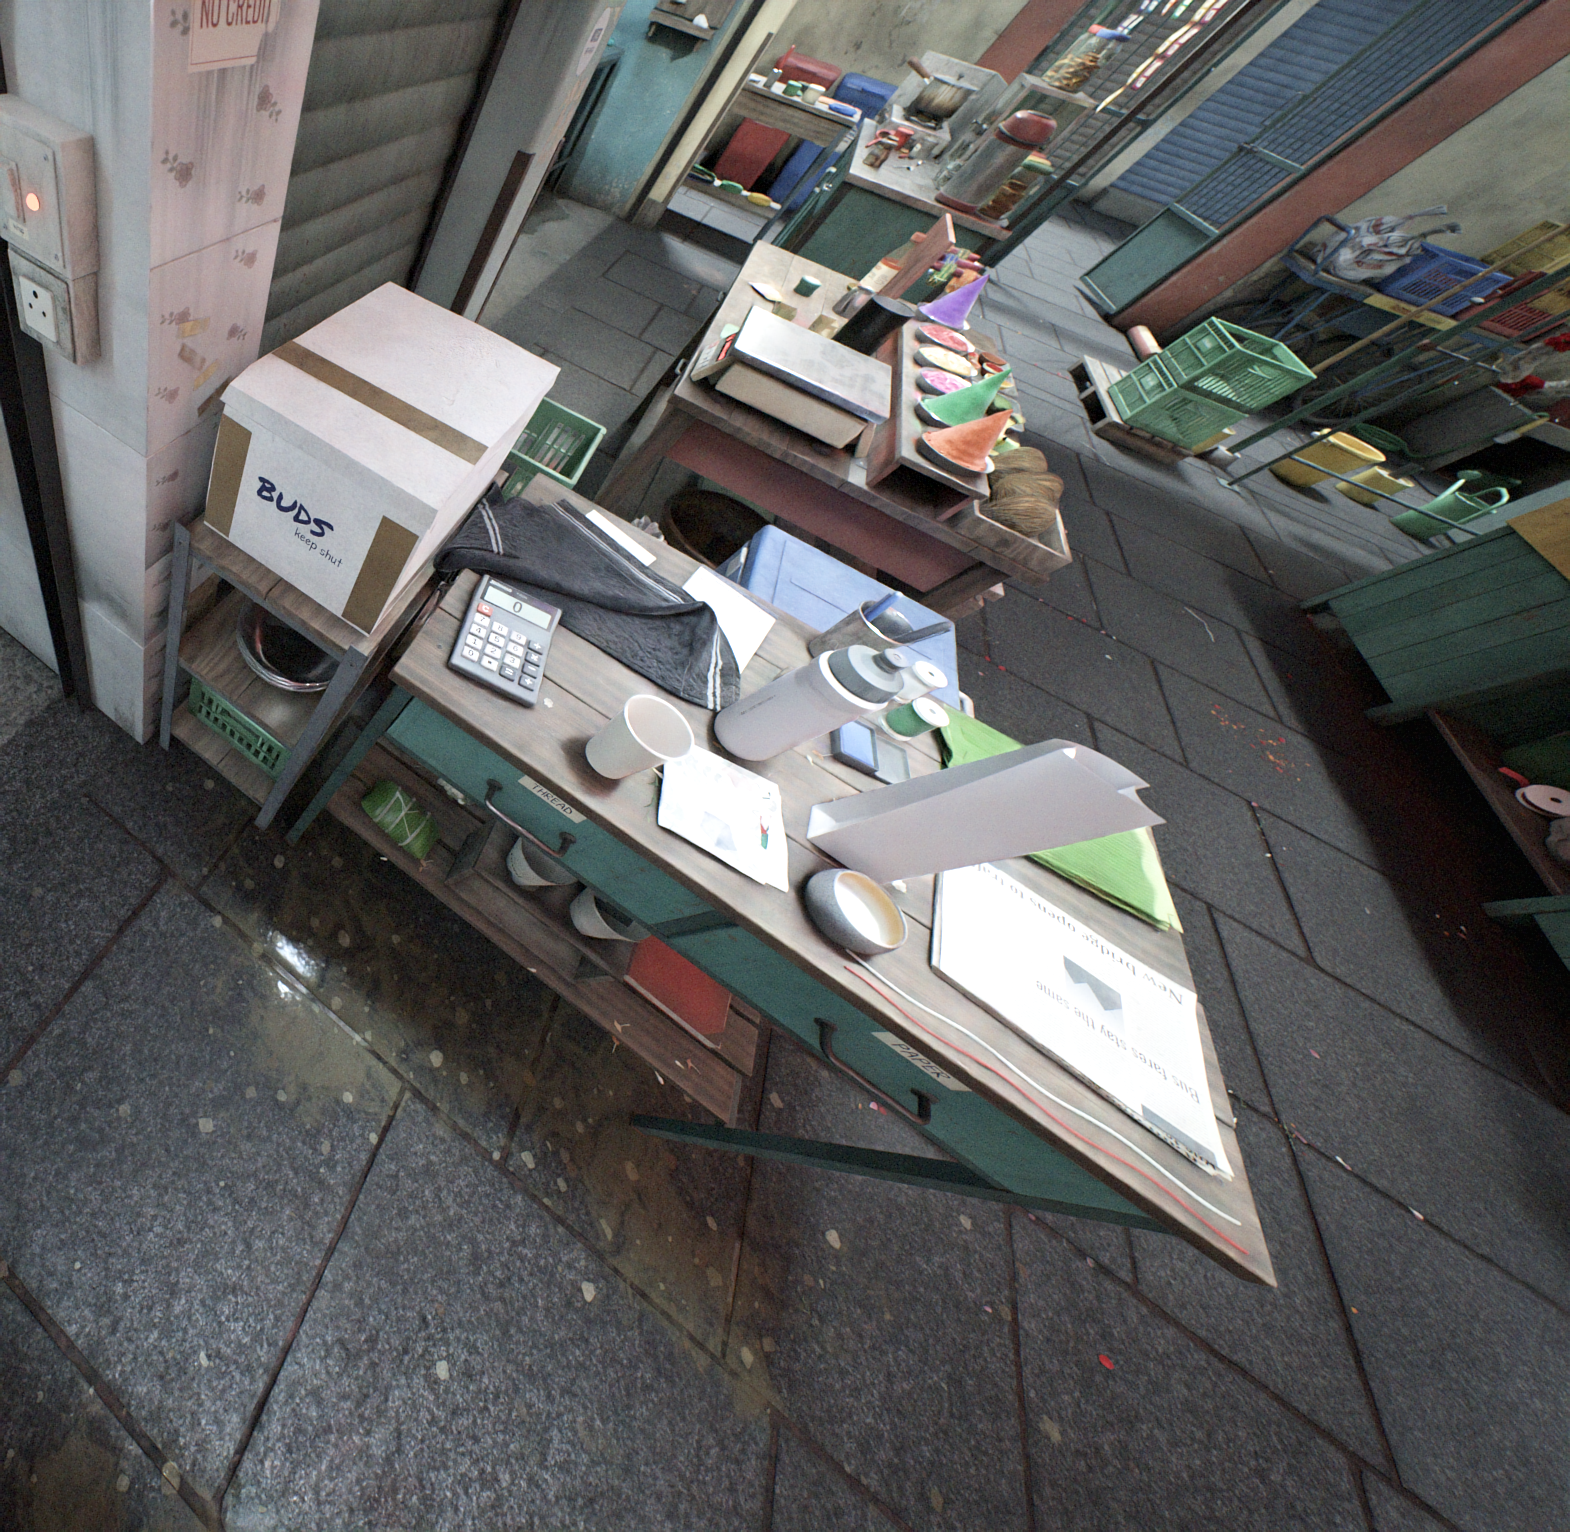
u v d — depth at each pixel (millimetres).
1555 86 3479
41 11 474
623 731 654
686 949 762
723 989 1121
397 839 1172
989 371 1770
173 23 441
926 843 621
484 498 980
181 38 453
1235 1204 560
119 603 1061
